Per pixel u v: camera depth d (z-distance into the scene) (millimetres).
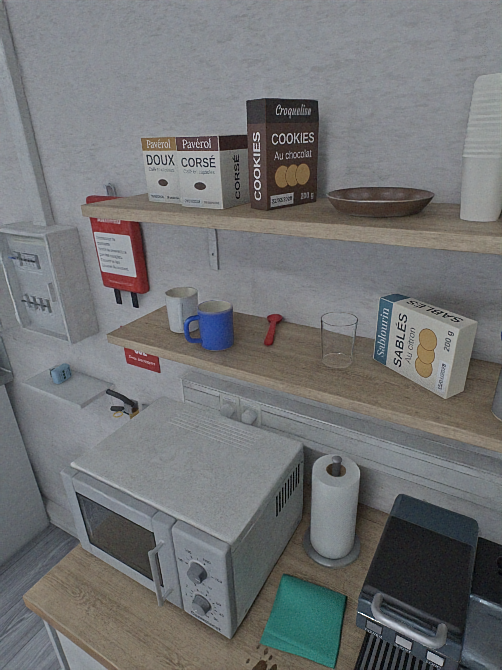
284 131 741
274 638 870
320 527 992
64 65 1110
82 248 1355
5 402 1913
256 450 998
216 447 1011
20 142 1261
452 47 701
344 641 866
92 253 1340
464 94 717
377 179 836
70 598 963
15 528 2084
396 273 889
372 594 653
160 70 979
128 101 1055
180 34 922
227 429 1071
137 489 899
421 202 669
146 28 956
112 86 1061
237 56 880
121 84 1046
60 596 968
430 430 699
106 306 1407
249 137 745
